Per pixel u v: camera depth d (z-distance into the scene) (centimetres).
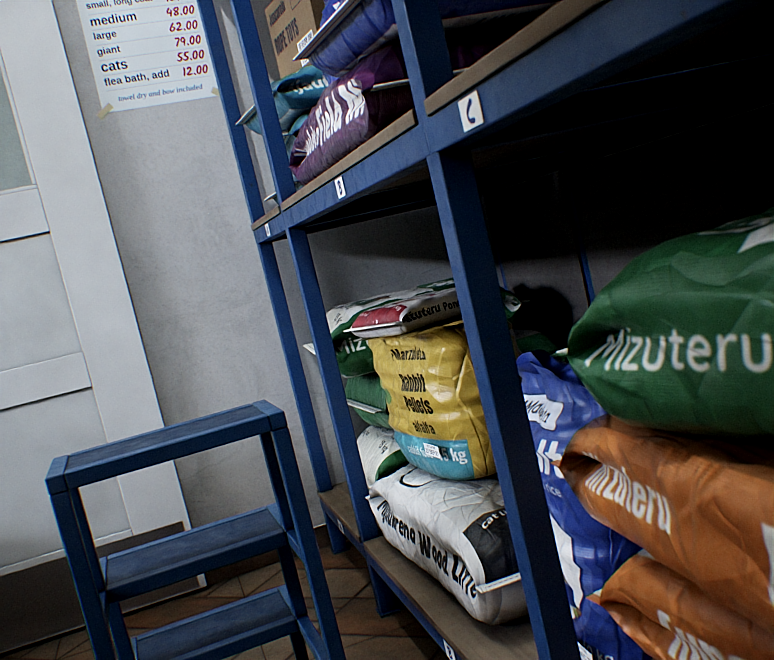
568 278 227.8
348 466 200.9
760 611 65.6
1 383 232.2
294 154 185.9
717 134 158.6
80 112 235.1
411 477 180.8
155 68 244.3
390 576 180.3
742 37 90.5
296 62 222.3
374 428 240.9
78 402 238.6
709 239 69.8
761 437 67.6
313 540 128.2
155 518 244.8
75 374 237.3
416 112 98.0
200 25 247.5
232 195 252.0
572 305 229.5
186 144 247.9
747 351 65.5
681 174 171.6
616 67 61.9
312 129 161.7
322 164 158.7
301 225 195.4
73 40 238.4
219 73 240.9
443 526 151.7
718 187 162.1
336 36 134.2
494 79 76.9
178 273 248.6
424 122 96.1
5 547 234.8
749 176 153.4
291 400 259.2
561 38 64.6
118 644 150.3
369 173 121.7
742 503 65.9
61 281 236.1
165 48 244.8
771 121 145.1
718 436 72.1
